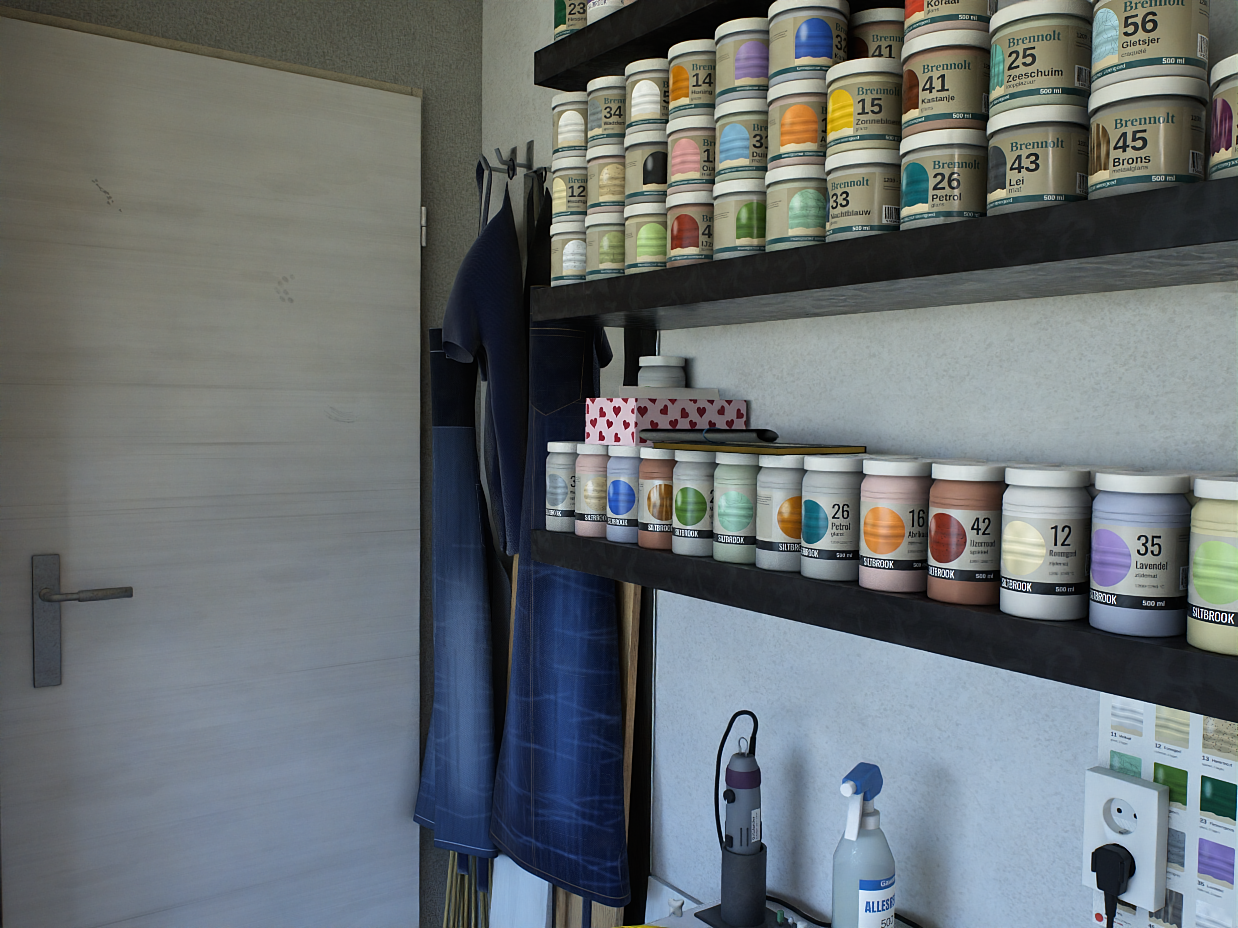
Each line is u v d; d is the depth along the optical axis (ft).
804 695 5.186
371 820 7.334
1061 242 3.121
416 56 7.354
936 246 3.477
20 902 6.107
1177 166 2.954
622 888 5.851
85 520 6.213
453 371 6.988
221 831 6.747
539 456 6.090
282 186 6.785
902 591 3.708
